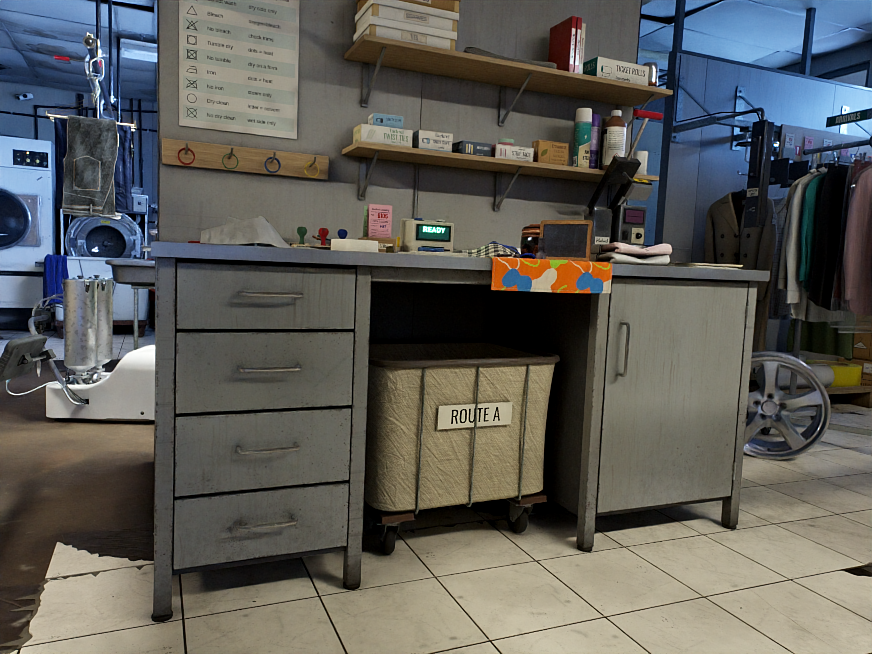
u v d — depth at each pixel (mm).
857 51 5441
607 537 2184
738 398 2265
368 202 2420
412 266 1709
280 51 2245
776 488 2777
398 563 1928
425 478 1928
